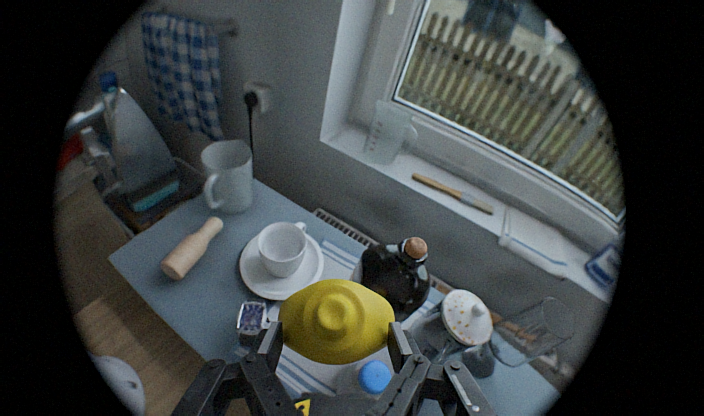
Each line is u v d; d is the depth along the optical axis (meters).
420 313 0.465
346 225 0.746
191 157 1.103
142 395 0.349
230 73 0.687
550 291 0.548
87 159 0.561
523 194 0.594
